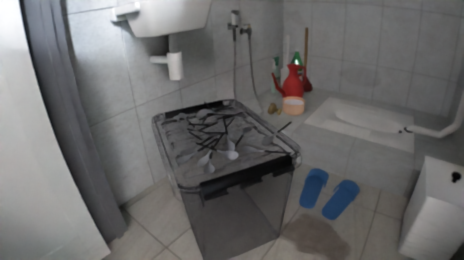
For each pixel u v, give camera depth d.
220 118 0.798
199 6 0.781
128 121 0.946
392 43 1.336
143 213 0.959
